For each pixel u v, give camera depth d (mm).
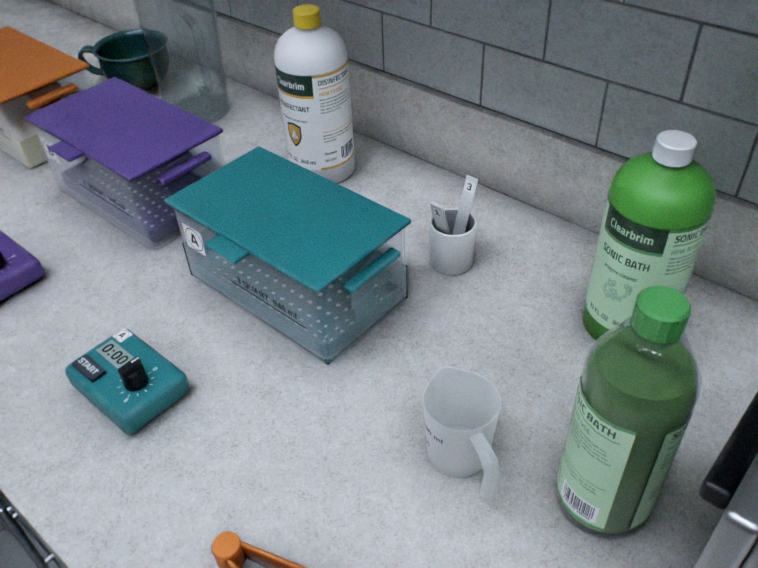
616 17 693
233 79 1157
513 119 838
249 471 615
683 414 462
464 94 869
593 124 773
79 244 856
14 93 918
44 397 684
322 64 816
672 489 588
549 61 768
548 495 588
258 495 598
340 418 653
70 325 755
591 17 709
